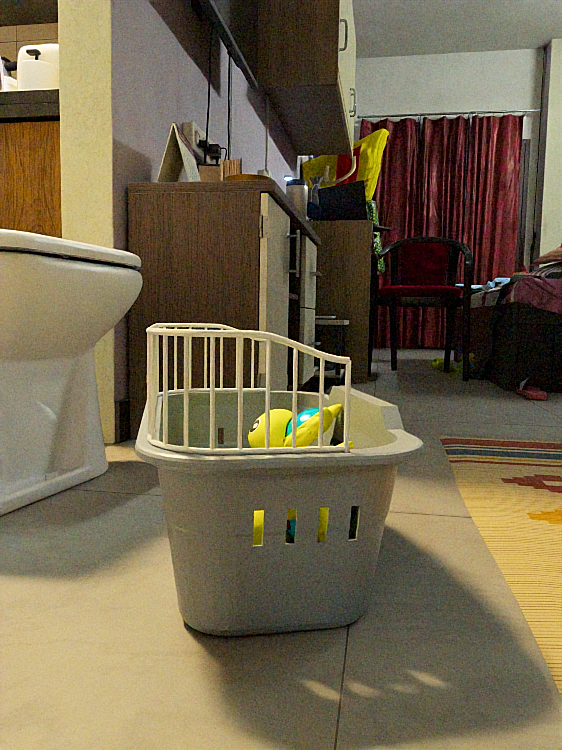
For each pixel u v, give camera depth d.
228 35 1.817
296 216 1.696
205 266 1.392
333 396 0.831
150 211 1.403
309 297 2.176
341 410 0.793
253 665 0.524
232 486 0.515
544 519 0.912
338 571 0.561
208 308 1.400
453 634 0.581
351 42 3.526
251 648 0.550
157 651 0.543
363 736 0.437
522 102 5.806
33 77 1.448
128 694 0.481
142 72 1.505
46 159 1.450
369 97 6.044
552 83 5.574
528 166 5.844
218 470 0.492
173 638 0.565
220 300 1.394
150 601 0.637
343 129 3.526
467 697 0.484
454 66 5.881
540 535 0.844
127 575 0.700
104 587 0.668
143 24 1.501
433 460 1.300
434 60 5.907
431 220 5.919
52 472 1.069
